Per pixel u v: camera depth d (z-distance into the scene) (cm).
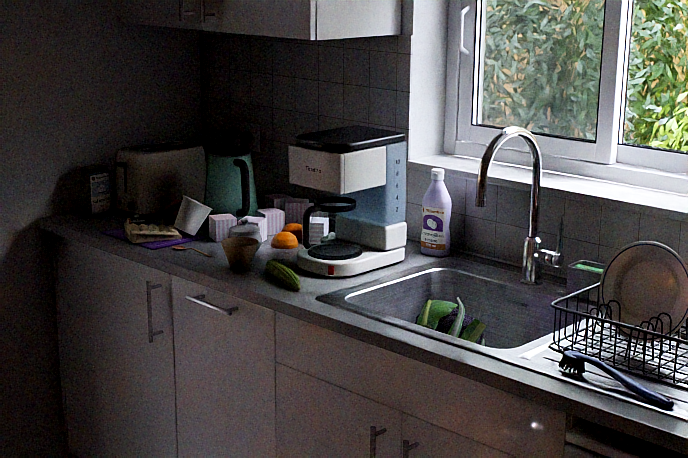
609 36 258.9
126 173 313.7
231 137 337.1
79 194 324.1
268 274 262.2
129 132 332.8
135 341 296.1
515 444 207.1
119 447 312.2
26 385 323.2
